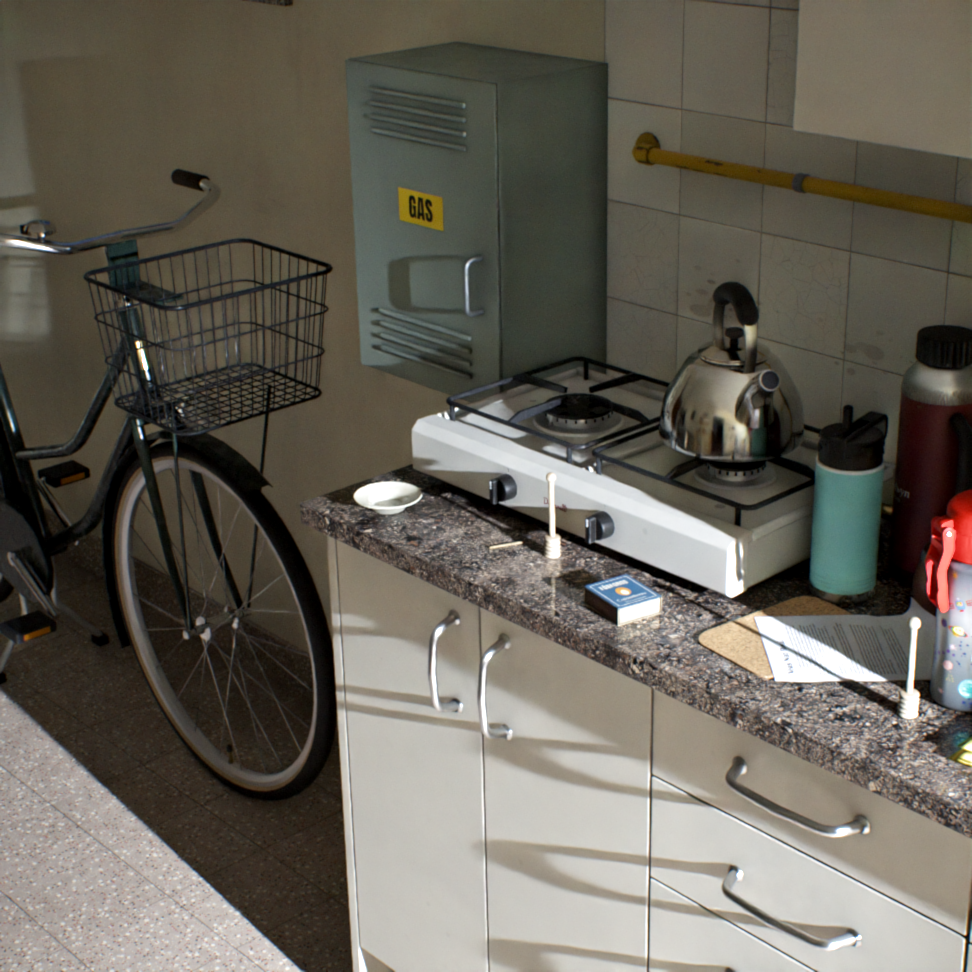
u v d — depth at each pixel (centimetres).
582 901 218.7
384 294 271.6
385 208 265.5
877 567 211.8
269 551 362.1
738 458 211.3
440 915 244.2
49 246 298.7
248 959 285.5
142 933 292.5
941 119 180.9
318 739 302.8
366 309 276.1
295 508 350.1
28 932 293.6
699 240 250.5
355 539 226.9
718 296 215.3
